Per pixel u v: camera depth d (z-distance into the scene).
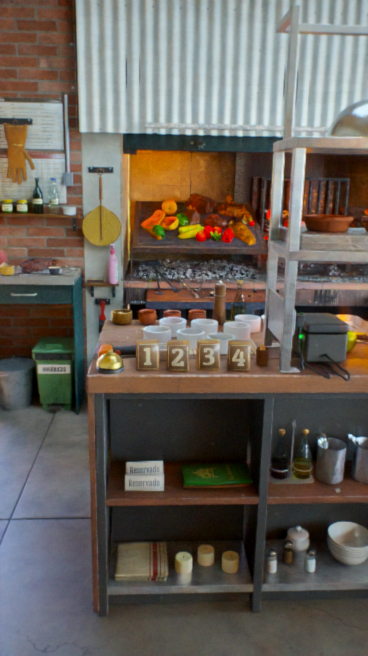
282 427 2.088
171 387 1.726
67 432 3.369
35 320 3.840
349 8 3.366
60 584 2.116
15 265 3.739
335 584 1.979
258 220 4.792
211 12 3.338
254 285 3.861
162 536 2.179
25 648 1.827
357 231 1.815
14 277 3.338
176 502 1.863
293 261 1.677
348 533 2.143
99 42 3.355
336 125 1.679
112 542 2.174
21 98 3.475
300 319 1.797
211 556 2.047
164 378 1.718
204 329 2.109
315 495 1.893
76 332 3.506
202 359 1.755
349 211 4.630
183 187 4.698
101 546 1.890
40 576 2.155
